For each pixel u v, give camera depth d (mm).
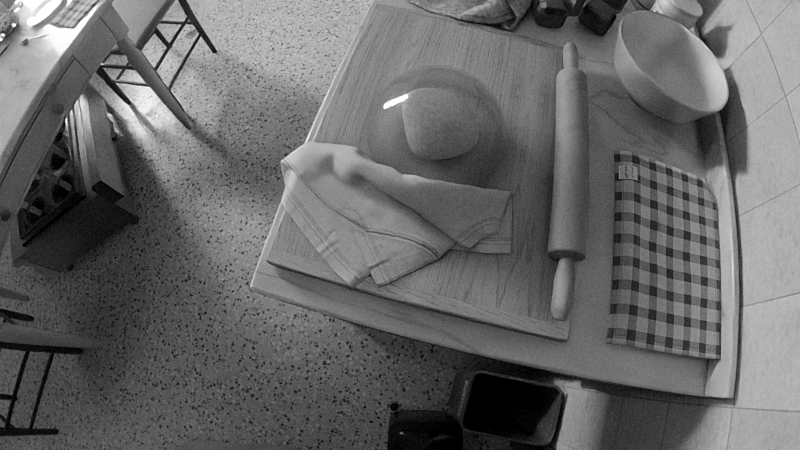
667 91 580
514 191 491
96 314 1258
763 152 416
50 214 1053
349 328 1279
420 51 570
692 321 430
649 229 478
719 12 533
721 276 449
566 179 449
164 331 1251
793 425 262
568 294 408
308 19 1771
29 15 829
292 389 1204
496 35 588
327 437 1153
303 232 466
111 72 1683
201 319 1273
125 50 1018
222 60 1681
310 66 1658
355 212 473
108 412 1132
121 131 1546
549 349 442
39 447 1045
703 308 436
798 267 322
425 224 462
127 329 1246
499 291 447
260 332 1266
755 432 315
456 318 455
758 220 413
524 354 441
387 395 1206
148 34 1187
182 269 1333
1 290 1091
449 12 603
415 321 454
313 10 1796
